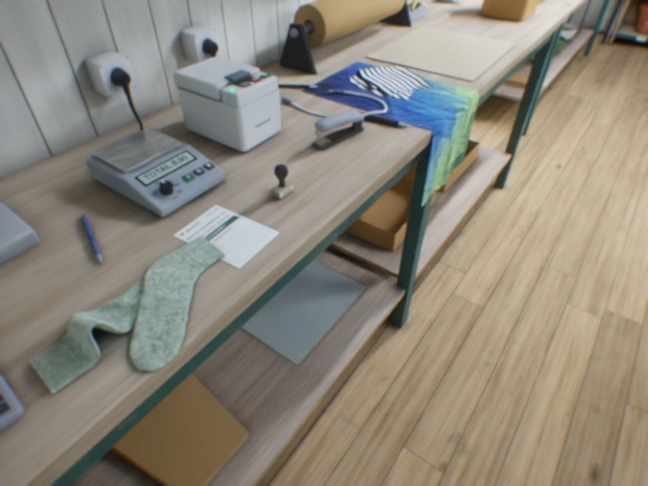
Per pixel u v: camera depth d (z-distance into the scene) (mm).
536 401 1480
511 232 2155
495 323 1729
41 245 727
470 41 1545
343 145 986
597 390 1511
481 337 1678
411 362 1594
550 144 2827
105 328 567
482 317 1752
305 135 1022
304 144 989
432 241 1766
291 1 1364
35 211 798
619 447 1365
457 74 1305
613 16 4212
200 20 1124
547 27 1689
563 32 3616
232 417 1177
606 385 1526
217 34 1184
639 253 2041
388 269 1644
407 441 1377
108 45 959
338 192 846
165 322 598
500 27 1690
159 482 1079
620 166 2623
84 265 692
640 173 2564
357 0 1381
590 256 2024
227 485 1074
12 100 851
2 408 495
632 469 1316
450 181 2039
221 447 1117
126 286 658
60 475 485
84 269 685
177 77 944
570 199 2366
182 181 819
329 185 864
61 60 894
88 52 931
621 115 3150
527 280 1907
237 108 888
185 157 858
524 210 2291
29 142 905
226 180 877
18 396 523
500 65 1375
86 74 945
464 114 1181
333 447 1362
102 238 741
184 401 1212
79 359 554
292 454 1346
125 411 532
